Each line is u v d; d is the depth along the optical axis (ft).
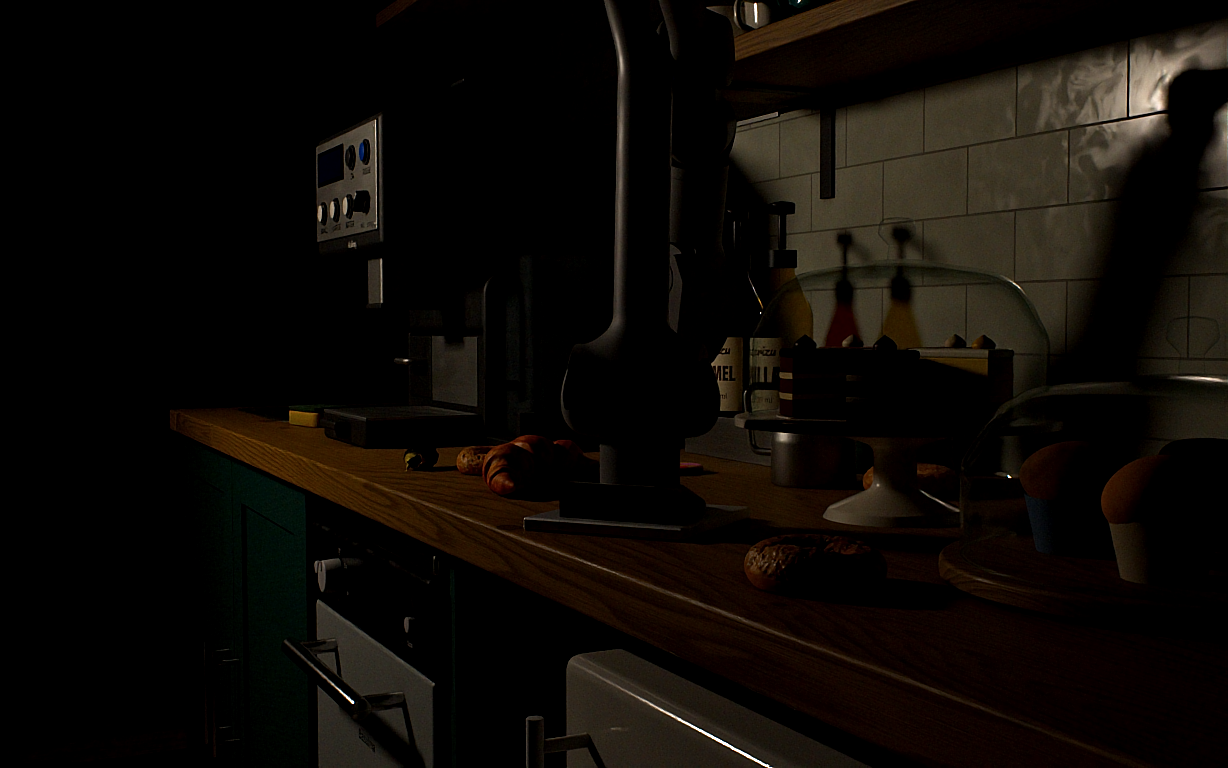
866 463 4.862
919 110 5.148
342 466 5.168
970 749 1.954
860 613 2.533
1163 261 4.141
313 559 5.699
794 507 3.994
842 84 5.475
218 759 7.932
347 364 11.880
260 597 6.770
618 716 2.864
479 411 6.130
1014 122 4.698
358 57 11.808
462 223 5.987
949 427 3.363
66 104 10.728
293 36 11.554
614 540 3.391
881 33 4.513
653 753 2.725
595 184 6.264
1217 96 3.954
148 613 11.229
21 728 9.549
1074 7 4.146
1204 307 4.011
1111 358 4.334
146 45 11.035
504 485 4.181
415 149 5.878
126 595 9.495
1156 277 4.167
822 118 5.682
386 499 4.493
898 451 3.721
